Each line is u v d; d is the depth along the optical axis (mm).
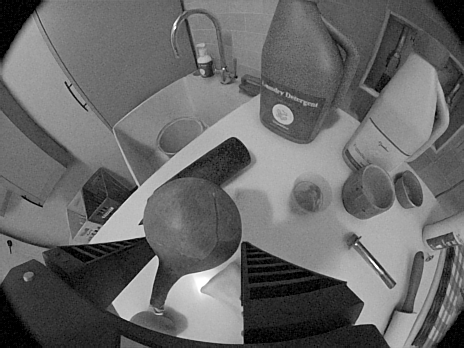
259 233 215
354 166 233
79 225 831
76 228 774
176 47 351
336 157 263
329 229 206
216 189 98
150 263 200
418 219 175
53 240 730
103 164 993
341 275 169
